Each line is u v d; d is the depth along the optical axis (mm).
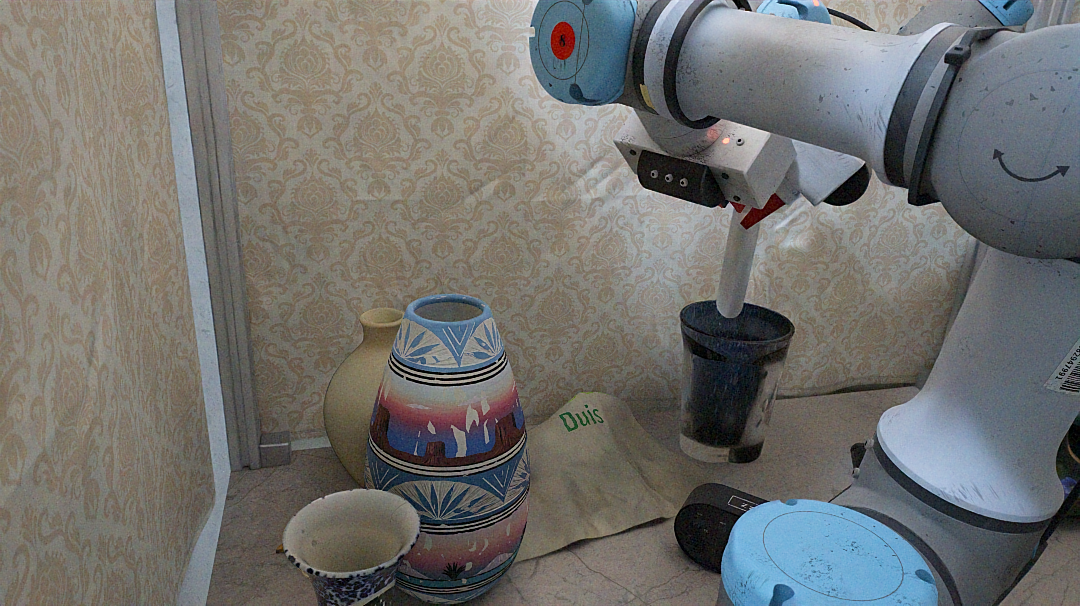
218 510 971
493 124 768
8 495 295
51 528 332
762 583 318
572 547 696
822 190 609
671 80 345
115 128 501
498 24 734
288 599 620
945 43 268
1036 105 235
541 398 892
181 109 795
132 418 468
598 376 921
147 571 471
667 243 878
